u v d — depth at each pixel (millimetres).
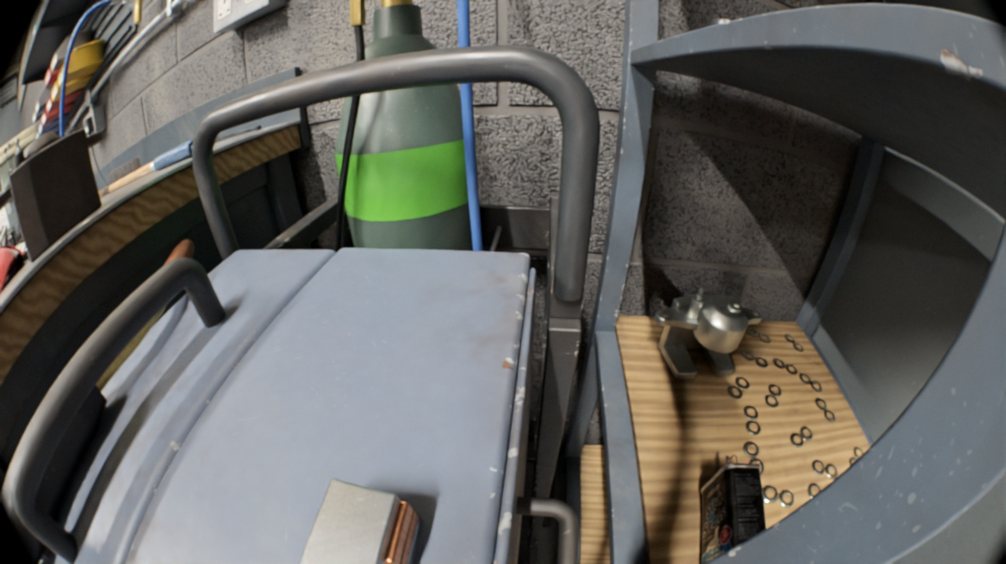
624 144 380
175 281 119
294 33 355
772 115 371
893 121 101
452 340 151
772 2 270
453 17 354
